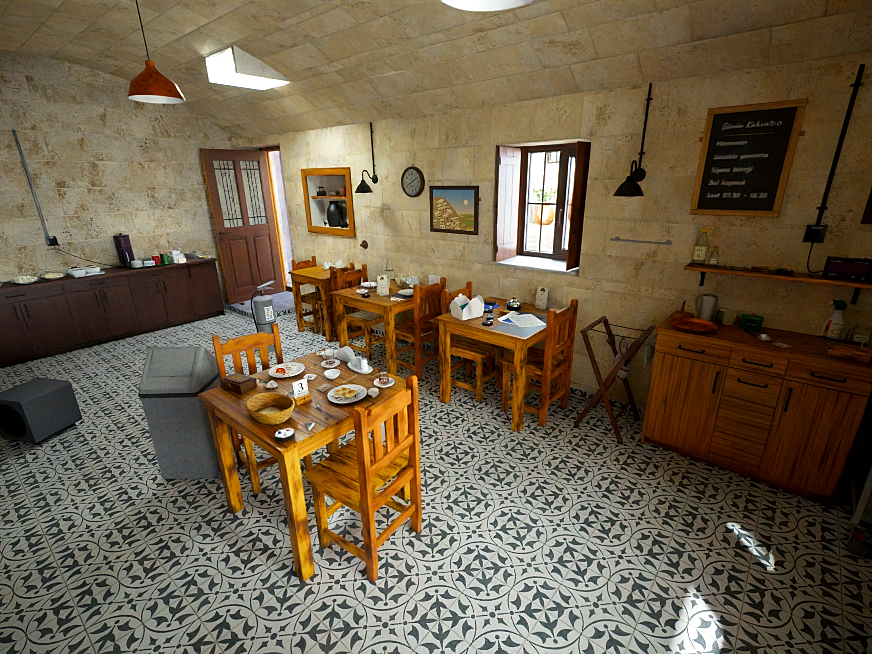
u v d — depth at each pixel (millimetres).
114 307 5109
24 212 4665
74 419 3381
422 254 4440
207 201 6031
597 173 3134
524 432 3220
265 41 3547
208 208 6061
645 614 1884
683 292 2978
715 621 1852
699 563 2124
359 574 2095
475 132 3680
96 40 3976
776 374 2418
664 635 1799
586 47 2693
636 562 2134
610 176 3083
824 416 2331
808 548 2201
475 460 2914
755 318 2658
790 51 2294
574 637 1795
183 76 4642
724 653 1730
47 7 3280
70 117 4793
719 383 2613
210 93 4950
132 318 5271
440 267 4331
